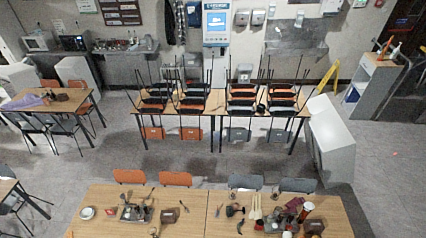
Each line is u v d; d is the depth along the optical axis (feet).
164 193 7.382
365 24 13.444
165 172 7.743
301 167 11.232
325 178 9.715
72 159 12.384
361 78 13.245
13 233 9.543
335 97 15.206
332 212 6.640
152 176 11.296
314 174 10.899
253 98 10.824
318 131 9.247
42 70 16.085
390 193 9.988
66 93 11.508
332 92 15.632
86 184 11.149
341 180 9.779
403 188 10.130
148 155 12.314
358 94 13.709
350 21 13.404
